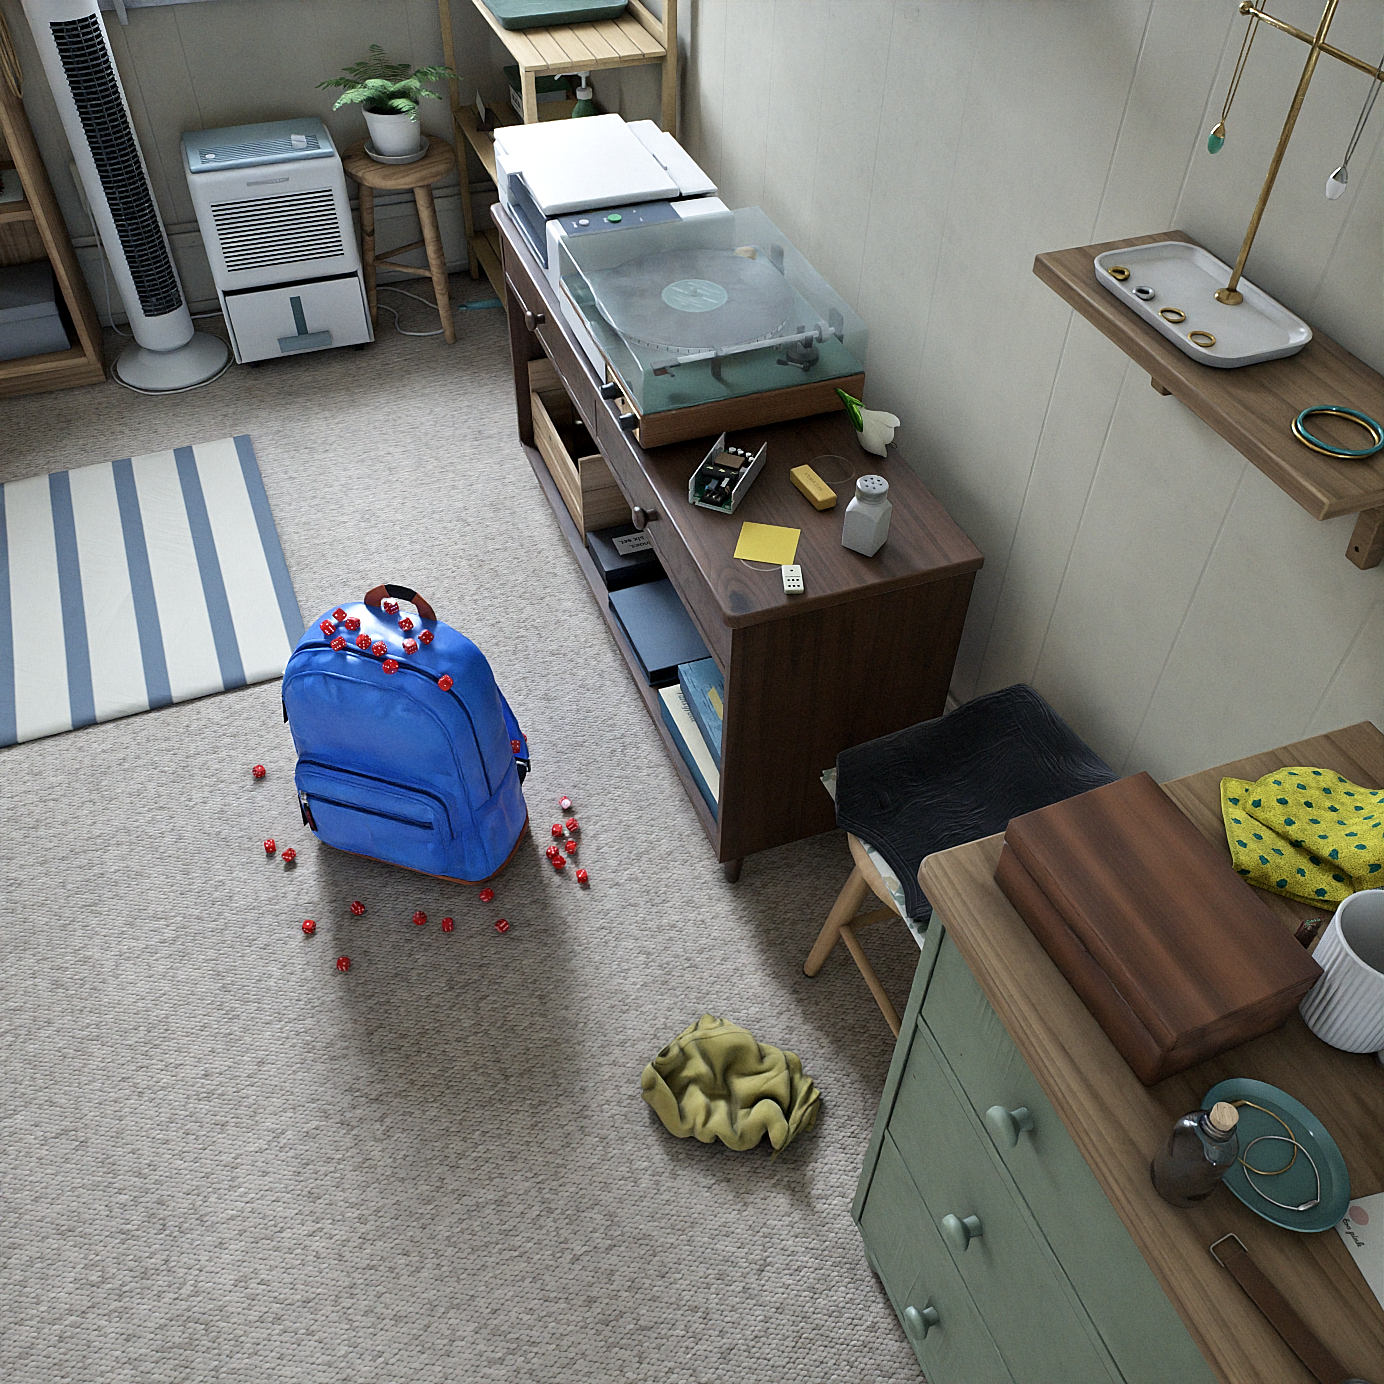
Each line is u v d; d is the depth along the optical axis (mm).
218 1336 1516
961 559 1605
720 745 1898
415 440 2834
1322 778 1065
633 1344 1519
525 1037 1802
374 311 3146
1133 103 1277
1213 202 1206
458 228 3306
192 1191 1638
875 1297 1562
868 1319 1544
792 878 2006
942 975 1078
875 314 1920
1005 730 1545
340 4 2861
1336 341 1108
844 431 1802
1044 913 947
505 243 2302
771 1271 1582
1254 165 1147
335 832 1898
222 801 2094
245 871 1996
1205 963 871
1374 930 902
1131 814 963
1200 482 1319
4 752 2161
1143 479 1407
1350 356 1089
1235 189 1176
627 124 2260
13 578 2469
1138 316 1130
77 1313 1531
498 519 2639
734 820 1835
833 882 2003
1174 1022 839
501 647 2367
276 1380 1484
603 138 2171
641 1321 1537
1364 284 1066
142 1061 1765
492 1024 1815
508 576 2511
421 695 1707
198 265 3133
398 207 3206
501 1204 1634
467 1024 1815
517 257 2164
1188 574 1373
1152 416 1366
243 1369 1491
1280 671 1274
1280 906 996
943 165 1639
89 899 1953
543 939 1918
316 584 2483
